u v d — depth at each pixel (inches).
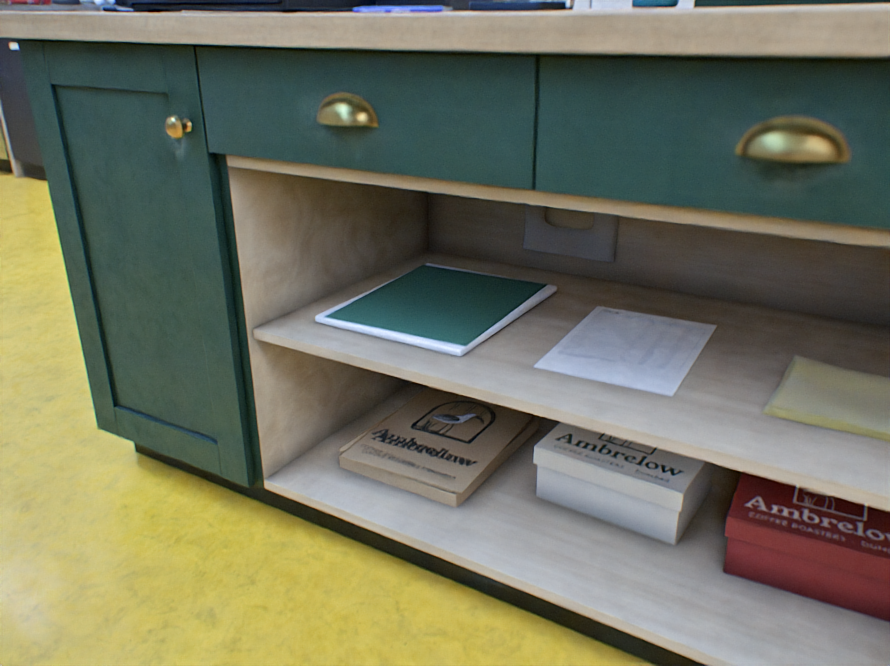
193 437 58.97
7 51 168.49
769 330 52.16
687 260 58.35
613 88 33.85
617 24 31.76
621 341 50.60
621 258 61.05
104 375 62.61
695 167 33.11
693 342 50.33
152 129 50.71
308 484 56.77
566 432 55.20
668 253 58.94
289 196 54.01
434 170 40.00
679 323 53.37
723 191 32.82
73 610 51.12
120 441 70.86
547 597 46.43
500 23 34.35
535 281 61.99
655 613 44.48
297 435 59.67
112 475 65.71
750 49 29.53
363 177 43.55
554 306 56.76
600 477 51.24
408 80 39.10
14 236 135.42
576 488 52.86
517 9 39.63
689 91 32.26
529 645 47.75
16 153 179.13
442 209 68.38
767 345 49.88
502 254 66.64
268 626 49.46
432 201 68.67
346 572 54.03
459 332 51.11
